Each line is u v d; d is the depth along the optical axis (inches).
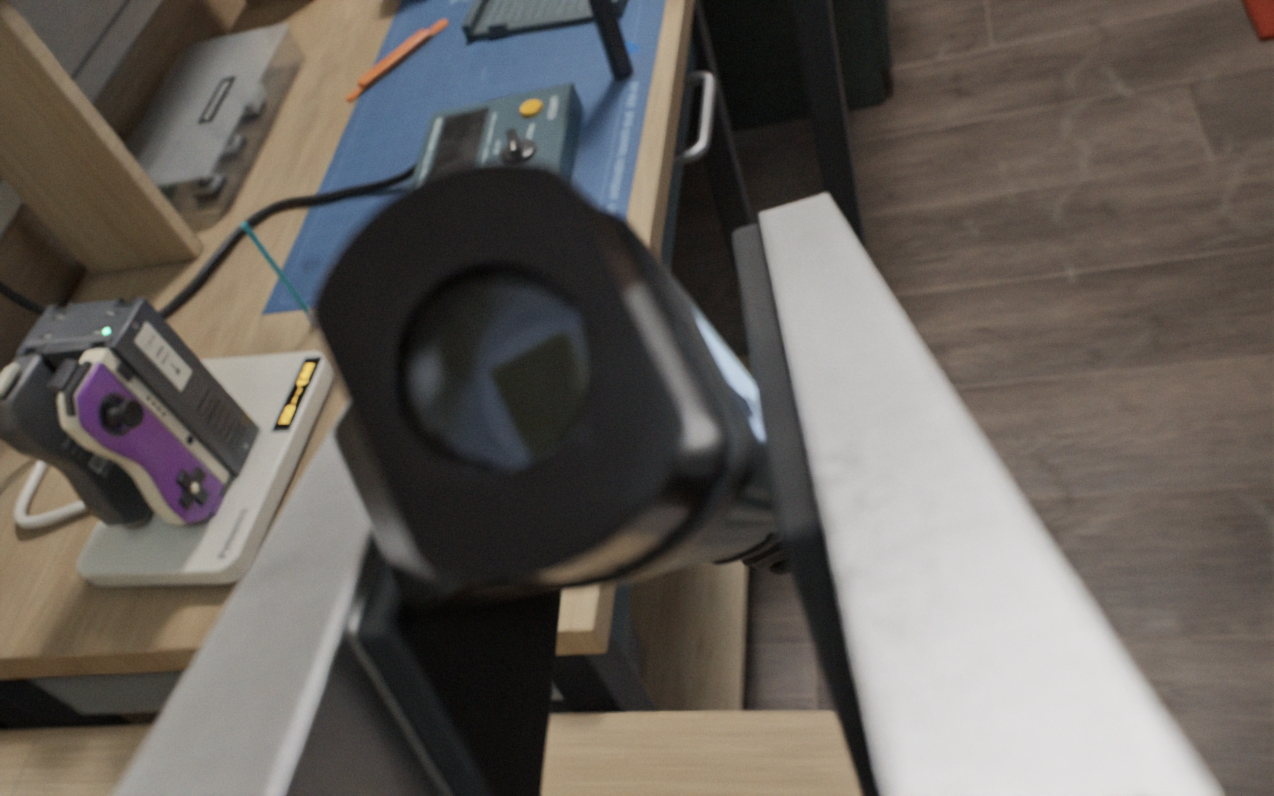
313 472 2.38
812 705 49.83
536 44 33.04
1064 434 55.01
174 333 22.12
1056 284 61.27
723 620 44.05
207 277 30.26
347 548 2.08
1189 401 54.18
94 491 22.24
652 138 28.29
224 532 22.77
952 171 69.59
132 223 30.17
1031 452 54.89
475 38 34.24
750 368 52.35
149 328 21.45
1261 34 68.41
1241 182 62.03
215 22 40.46
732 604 44.40
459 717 2.09
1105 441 54.09
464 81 32.93
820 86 43.46
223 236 31.37
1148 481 52.09
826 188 47.31
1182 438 53.01
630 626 42.42
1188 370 55.31
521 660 2.52
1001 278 62.74
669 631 44.47
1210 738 44.36
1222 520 49.88
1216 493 50.77
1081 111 69.51
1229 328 56.19
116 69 35.35
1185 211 61.88
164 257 31.08
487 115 29.54
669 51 30.64
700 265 71.13
